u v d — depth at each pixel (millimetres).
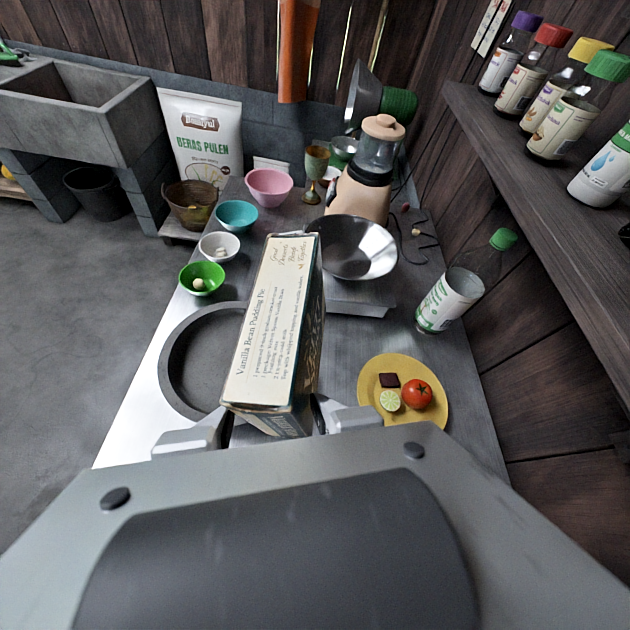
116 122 1243
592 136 425
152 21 1278
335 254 640
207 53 1361
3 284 1427
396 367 565
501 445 516
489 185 654
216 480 71
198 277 618
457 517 58
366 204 720
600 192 277
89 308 1420
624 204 309
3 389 1152
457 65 896
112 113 1211
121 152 1303
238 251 703
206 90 1483
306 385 143
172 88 1486
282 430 153
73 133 1242
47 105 1156
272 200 779
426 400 490
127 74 1423
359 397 508
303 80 1408
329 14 1223
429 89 1107
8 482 986
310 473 72
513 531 55
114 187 1691
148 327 1408
